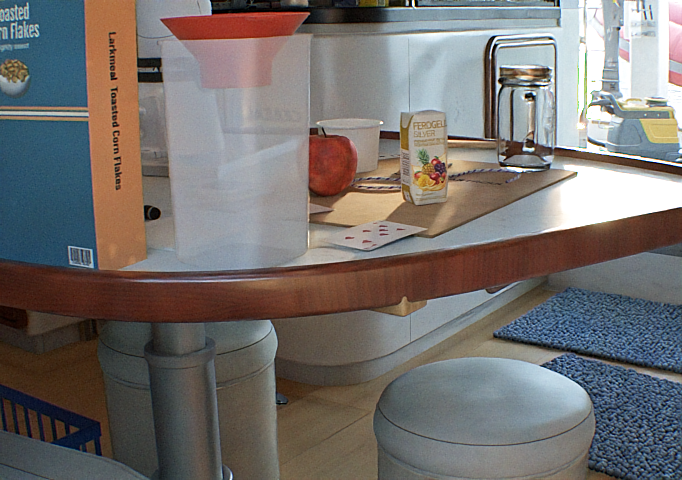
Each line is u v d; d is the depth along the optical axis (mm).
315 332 2384
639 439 2065
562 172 1287
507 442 1214
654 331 2753
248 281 802
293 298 812
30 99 840
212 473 1365
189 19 788
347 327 2381
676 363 2504
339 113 2256
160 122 1368
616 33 5991
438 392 1327
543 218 1036
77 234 845
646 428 2107
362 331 2396
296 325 2395
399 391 1356
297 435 2177
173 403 1320
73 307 818
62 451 1098
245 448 1612
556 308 2974
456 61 2553
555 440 1230
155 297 800
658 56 6073
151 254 913
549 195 1155
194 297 800
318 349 2393
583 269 3183
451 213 1049
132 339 1578
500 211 1072
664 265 3015
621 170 1322
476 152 1479
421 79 2421
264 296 807
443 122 1073
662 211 1011
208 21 785
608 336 2711
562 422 1250
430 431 1241
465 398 1304
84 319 2757
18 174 868
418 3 2403
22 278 831
